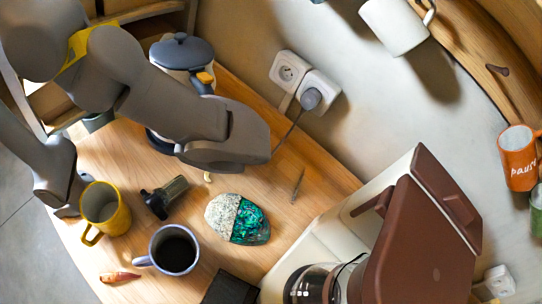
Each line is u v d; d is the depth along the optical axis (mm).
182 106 218
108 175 394
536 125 196
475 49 233
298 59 468
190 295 330
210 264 376
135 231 358
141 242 351
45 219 855
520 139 222
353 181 542
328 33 409
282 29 466
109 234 310
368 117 460
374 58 381
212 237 407
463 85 291
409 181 224
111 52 143
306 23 424
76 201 316
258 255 416
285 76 508
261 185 512
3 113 138
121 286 291
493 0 129
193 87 360
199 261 372
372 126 465
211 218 409
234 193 478
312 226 454
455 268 174
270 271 384
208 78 311
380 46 360
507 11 116
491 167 311
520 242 293
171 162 467
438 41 273
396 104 403
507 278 315
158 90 193
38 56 98
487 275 381
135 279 309
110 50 142
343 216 352
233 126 276
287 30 461
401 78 368
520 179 203
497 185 313
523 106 207
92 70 138
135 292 295
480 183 343
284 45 489
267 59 541
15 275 556
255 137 293
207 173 473
